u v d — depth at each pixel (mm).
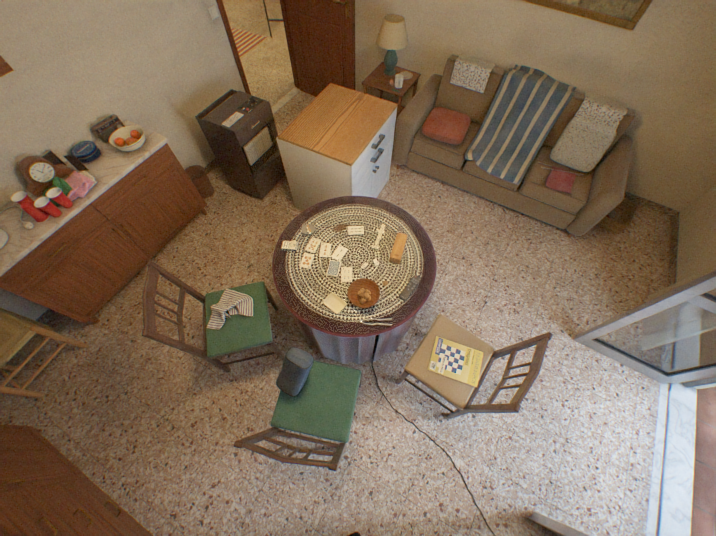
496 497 1810
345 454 1910
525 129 2522
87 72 1859
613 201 2210
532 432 1979
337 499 1798
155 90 2264
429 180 3032
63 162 1920
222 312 1784
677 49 2009
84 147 1932
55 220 1733
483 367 1718
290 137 2143
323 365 1712
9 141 1685
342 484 1835
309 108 2302
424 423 1999
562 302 2422
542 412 2037
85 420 1976
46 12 1585
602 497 1812
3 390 1786
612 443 1951
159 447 1911
